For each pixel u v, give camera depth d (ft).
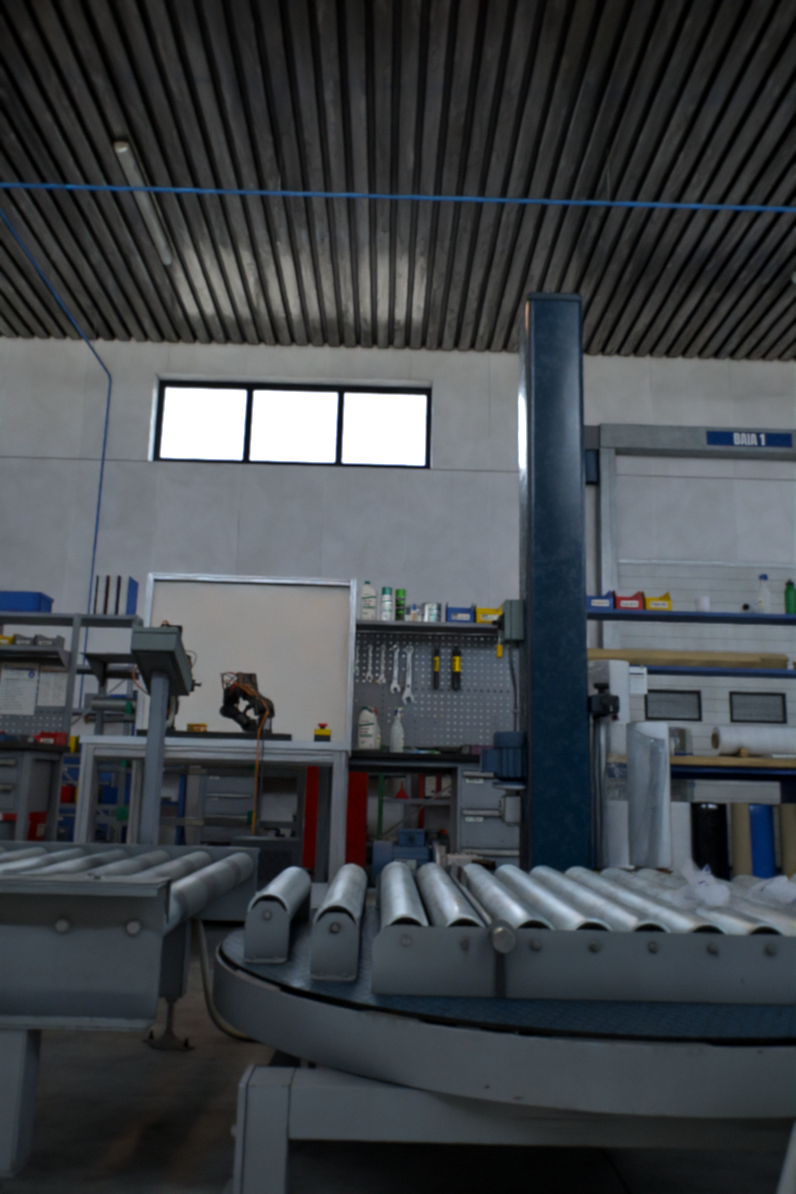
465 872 7.076
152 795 9.044
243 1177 4.244
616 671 16.744
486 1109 4.312
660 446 32.357
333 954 5.202
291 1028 4.821
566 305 11.995
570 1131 4.297
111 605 23.388
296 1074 4.495
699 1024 4.351
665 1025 4.316
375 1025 4.485
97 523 32.112
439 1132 4.290
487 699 17.984
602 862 10.863
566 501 11.473
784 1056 4.107
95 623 23.804
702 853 16.881
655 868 10.857
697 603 18.197
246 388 34.120
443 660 18.125
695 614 17.875
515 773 10.925
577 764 10.842
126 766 16.643
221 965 5.658
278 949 5.623
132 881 4.909
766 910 5.530
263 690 15.914
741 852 16.417
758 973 4.834
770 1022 4.425
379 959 4.828
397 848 11.067
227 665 15.977
